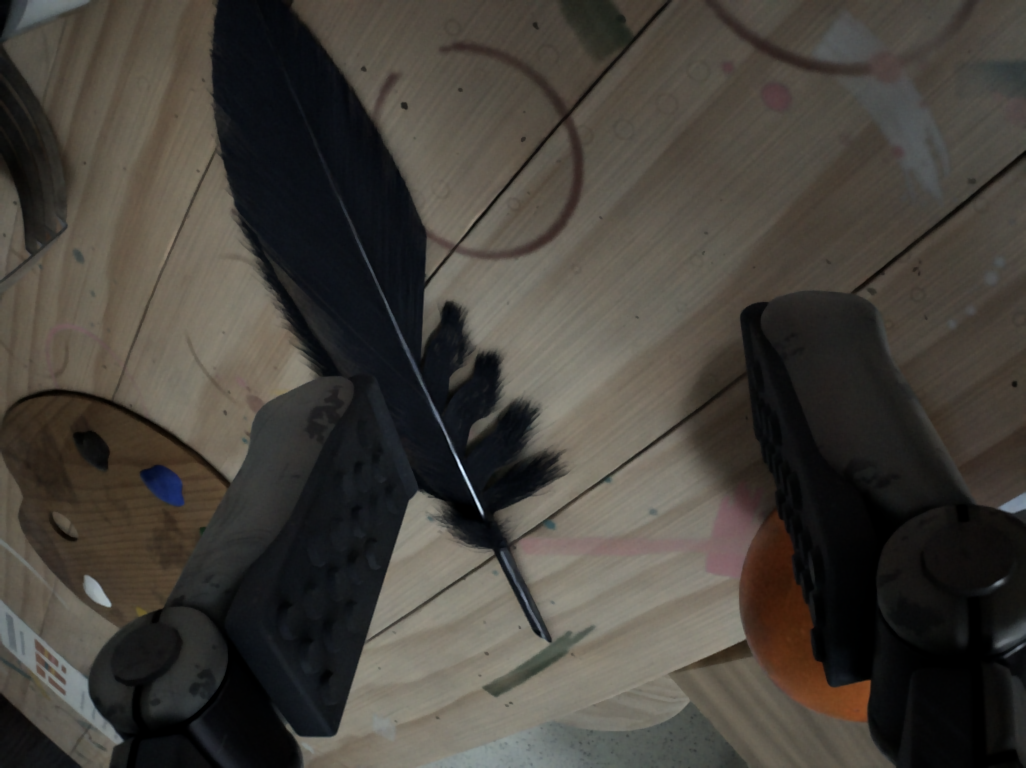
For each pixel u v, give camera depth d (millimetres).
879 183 205
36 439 463
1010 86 175
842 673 58
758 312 80
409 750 488
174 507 428
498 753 2013
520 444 305
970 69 178
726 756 1659
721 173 222
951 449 237
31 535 555
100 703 54
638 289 252
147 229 324
